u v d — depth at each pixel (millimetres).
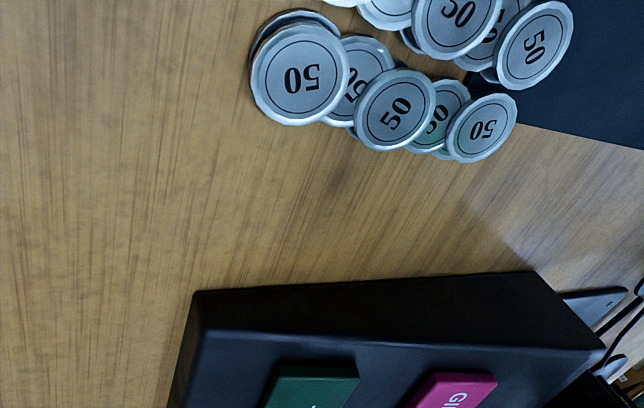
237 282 165
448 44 119
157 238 137
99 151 111
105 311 149
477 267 233
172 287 154
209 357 154
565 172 204
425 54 124
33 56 92
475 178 180
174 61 103
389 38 121
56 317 142
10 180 107
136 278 144
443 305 202
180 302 160
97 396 179
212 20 100
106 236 129
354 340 167
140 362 175
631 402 3690
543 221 227
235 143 125
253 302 162
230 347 153
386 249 189
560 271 282
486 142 151
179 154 120
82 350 157
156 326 164
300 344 160
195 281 156
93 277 137
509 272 250
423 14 111
